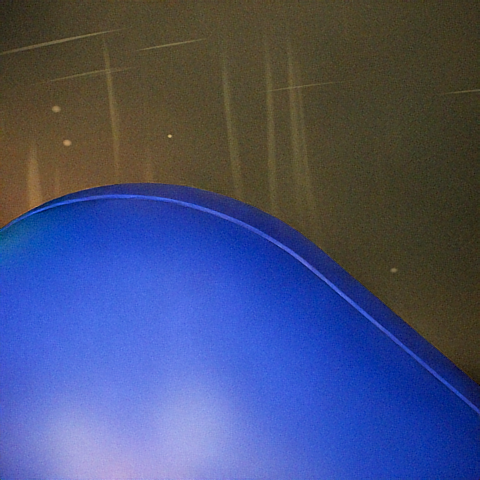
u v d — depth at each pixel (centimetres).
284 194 28.0
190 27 24.9
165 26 24.8
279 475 11.0
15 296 11.6
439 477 11.5
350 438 11.3
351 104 26.3
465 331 31.3
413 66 25.7
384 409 11.5
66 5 24.4
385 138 27.0
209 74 25.7
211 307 11.2
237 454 10.9
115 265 11.4
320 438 11.2
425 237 29.0
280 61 25.5
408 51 25.5
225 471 10.9
